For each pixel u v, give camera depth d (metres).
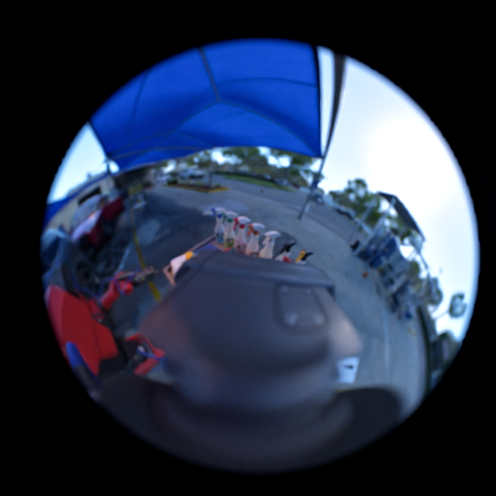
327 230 4.397
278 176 46.889
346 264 2.621
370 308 1.506
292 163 14.350
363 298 1.722
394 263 2.607
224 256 0.058
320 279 0.052
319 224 4.655
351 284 1.998
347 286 1.911
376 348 0.688
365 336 0.971
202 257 0.051
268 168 39.527
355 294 1.772
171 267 0.518
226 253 0.063
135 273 0.269
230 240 0.713
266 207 4.201
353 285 1.990
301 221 4.038
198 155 18.299
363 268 2.875
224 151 12.760
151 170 7.020
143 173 6.020
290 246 0.511
